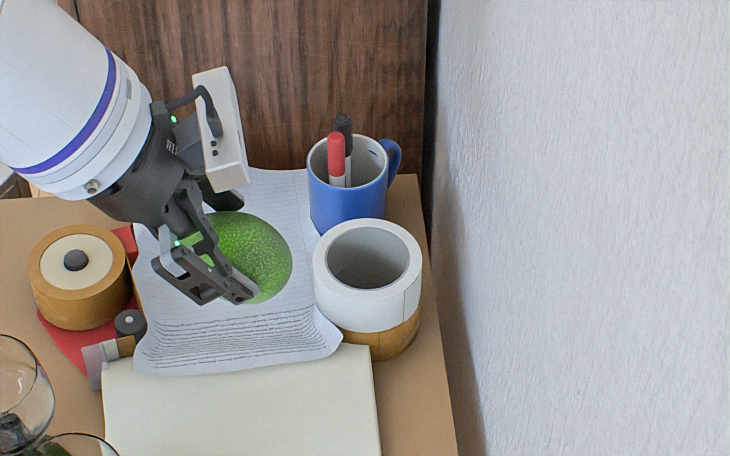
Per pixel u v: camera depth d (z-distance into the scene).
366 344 1.244
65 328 1.286
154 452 1.194
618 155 0.668
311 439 1.191
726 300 0.505
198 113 0.874
